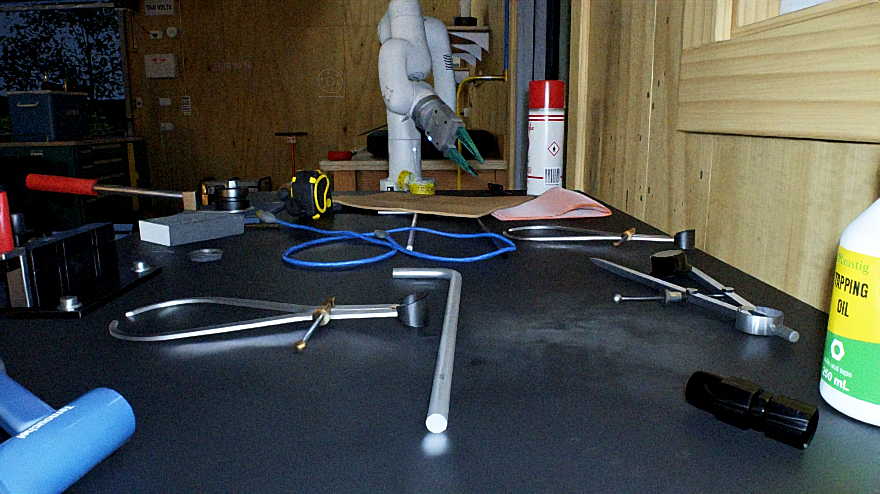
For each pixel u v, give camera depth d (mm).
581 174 1231
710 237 664
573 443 266
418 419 289
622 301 474
